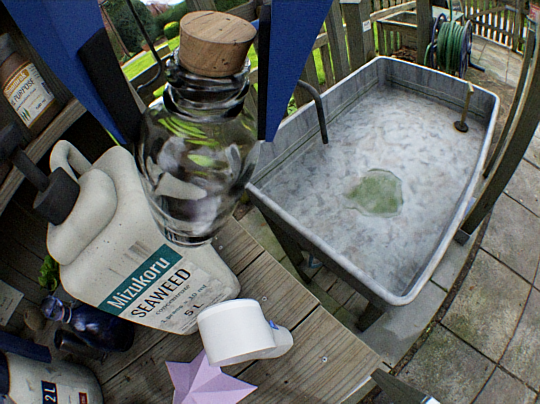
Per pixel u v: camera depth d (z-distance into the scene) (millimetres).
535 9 1099
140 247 173
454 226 302
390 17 1345
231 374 256
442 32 727
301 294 312
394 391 284
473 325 719
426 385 637
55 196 126
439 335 767
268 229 1407
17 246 329
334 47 727
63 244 134
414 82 675
